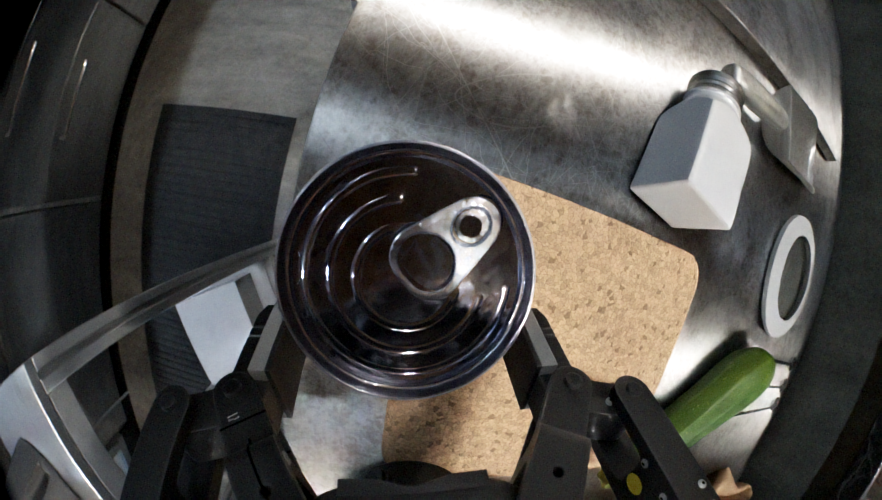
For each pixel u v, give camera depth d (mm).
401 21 113
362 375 88
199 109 611
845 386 285
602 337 192
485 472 59
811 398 332
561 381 83
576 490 52
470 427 175
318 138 116
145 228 610
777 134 196
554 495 51
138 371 665
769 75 205
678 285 206
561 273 170
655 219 189
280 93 721
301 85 740
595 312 185
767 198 233
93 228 403
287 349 76
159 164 589
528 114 146
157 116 538
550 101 148
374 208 78
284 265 73
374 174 76
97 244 434
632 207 180
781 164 234
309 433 145
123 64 312
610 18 146
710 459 317
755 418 342
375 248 81
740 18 160
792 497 303
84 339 125
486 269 93
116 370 579
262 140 738
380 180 77
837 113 283
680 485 60
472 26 125
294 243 73
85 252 376
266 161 760
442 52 124
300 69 723
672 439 71
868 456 191
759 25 172
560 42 141
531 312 107
